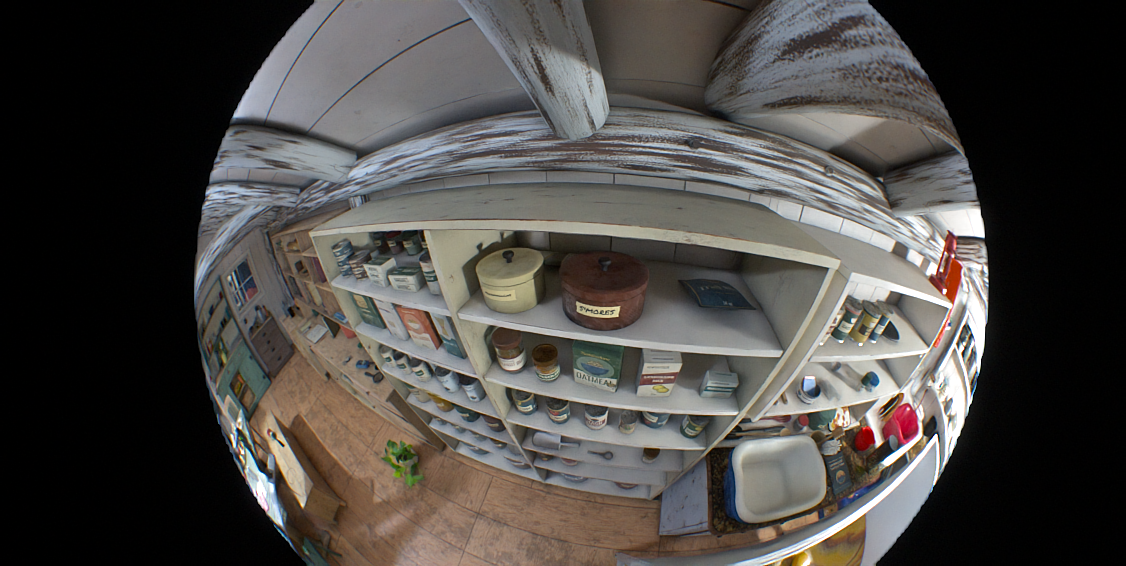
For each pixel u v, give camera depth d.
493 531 1.009
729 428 0.577
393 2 0.102
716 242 0.314
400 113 0.461
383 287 0.586
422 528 0.879
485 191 0.576
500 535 0.993
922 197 0.178
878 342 0.405
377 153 0.564
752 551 0.288
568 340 0.775
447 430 1.196
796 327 0.372
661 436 0.728
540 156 0.507
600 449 0.932
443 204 0.483
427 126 0.571
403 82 0.335
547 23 0.168
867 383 0.474
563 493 1.307
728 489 0.605
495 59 0.336
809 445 0.562
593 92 0.335
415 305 0.532
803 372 0.650
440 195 0.595
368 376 1.109
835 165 0.360
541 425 0.766
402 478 1.164
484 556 0.834
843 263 0.324
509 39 0.183
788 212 0.559
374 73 0.262
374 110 0.402
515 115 0.480
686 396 0.590
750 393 0.502
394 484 1.096
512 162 0.530
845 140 0.332
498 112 0.549
